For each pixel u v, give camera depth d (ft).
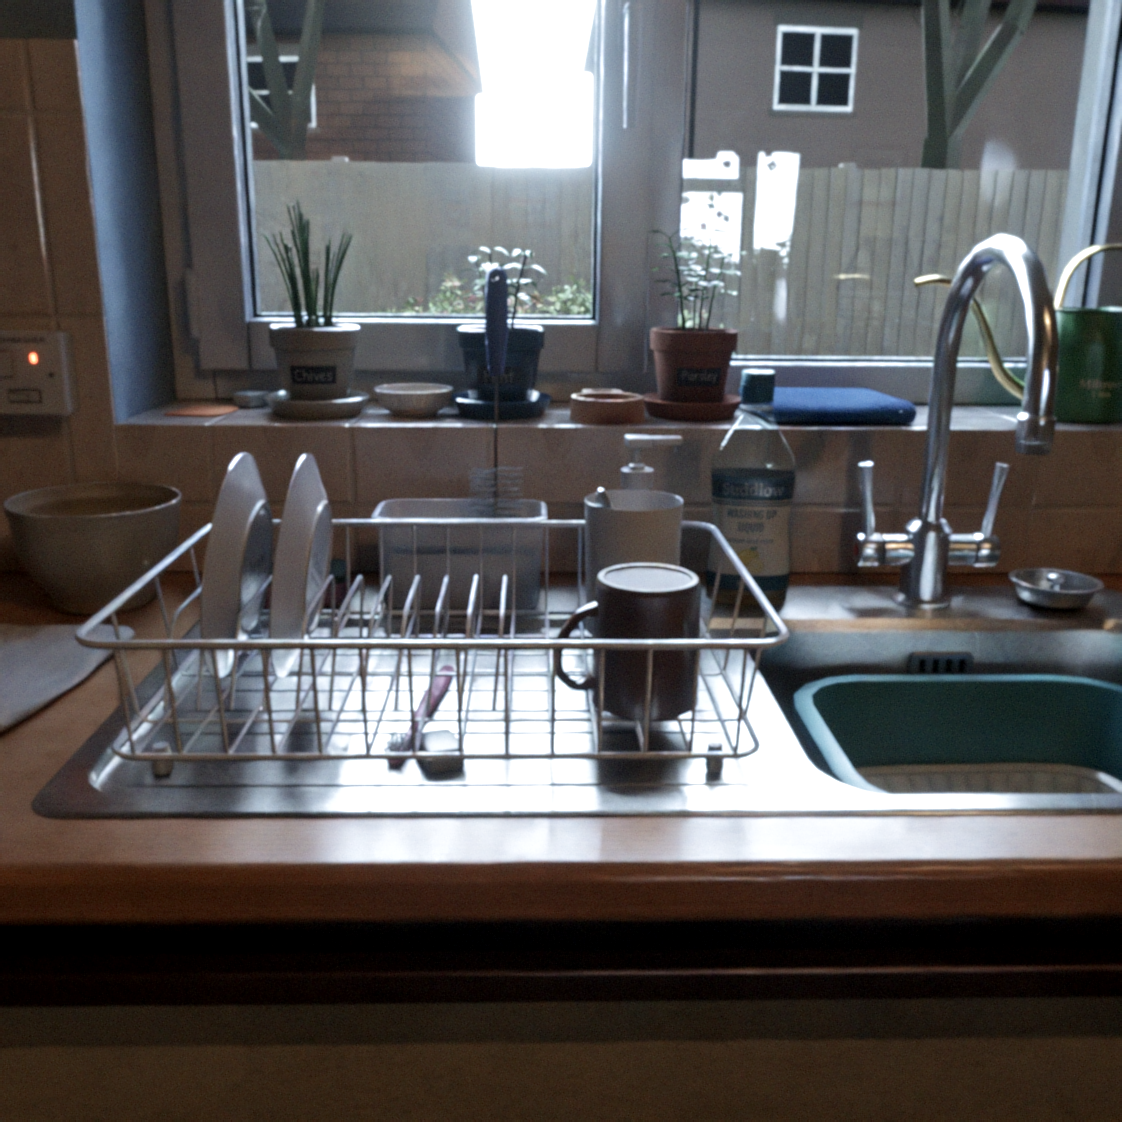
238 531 2.585
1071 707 3.351
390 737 2.531
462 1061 2.258
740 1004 2.239
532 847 2.123
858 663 3.481
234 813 2.225
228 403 4.354
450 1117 2.294
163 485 3.717
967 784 3.319
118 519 3.311
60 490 3.679
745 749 2.602
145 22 4.079
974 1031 2.273
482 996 2.117
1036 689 3.352
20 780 2.372
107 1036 2.218
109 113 3.750
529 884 2.058
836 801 2.297
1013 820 2.246
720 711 2.821
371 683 2.983
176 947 2.168
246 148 4.247
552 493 3.905
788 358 4.572
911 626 3.481
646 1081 2.283
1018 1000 2.255
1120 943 2.213
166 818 2.218
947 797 2.319
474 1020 2.232
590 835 2.170
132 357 3.972
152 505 3.748
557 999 2.124
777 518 3.511
